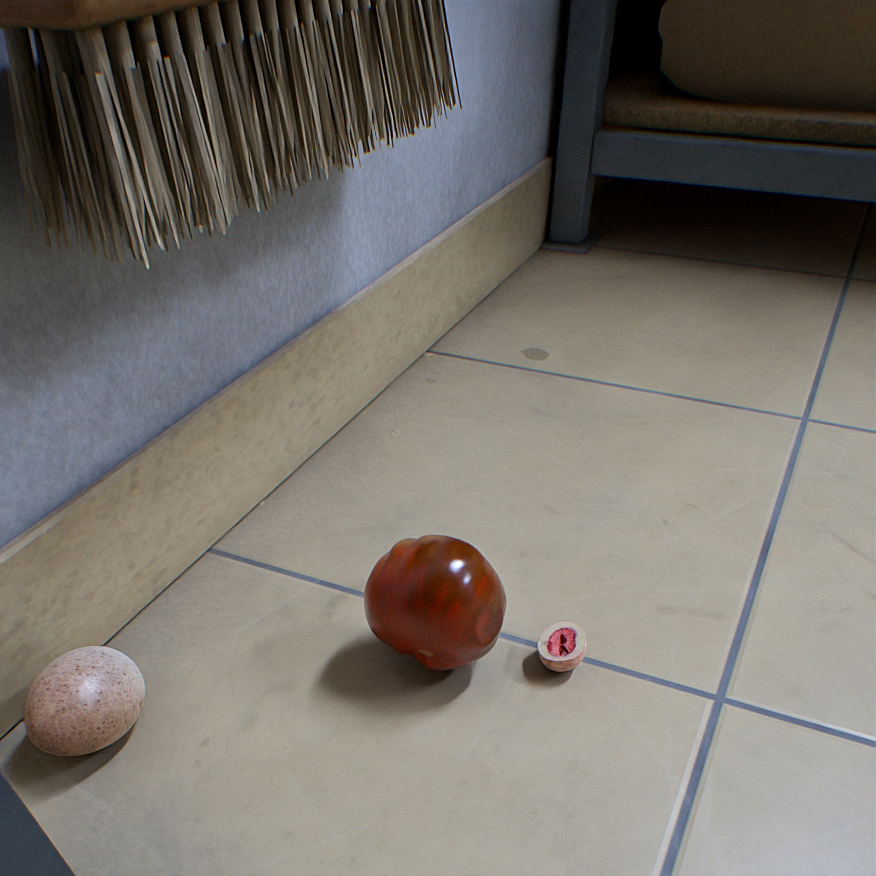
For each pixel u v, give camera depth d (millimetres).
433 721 386
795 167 722
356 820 346
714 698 393
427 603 346
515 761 368
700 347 673
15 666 375
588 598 447
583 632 400
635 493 520
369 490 529
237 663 416
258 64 318
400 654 419
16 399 338
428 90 431
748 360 654
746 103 763
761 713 385
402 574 351
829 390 615
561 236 843
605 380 634
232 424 466
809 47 710
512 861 331
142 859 335
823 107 742
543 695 396
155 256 383
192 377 433
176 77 285
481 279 732
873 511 501
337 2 350
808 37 705
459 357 668
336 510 513
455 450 563
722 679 402
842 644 418
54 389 354
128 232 298
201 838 342
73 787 362
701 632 426
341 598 451
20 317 328
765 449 556
